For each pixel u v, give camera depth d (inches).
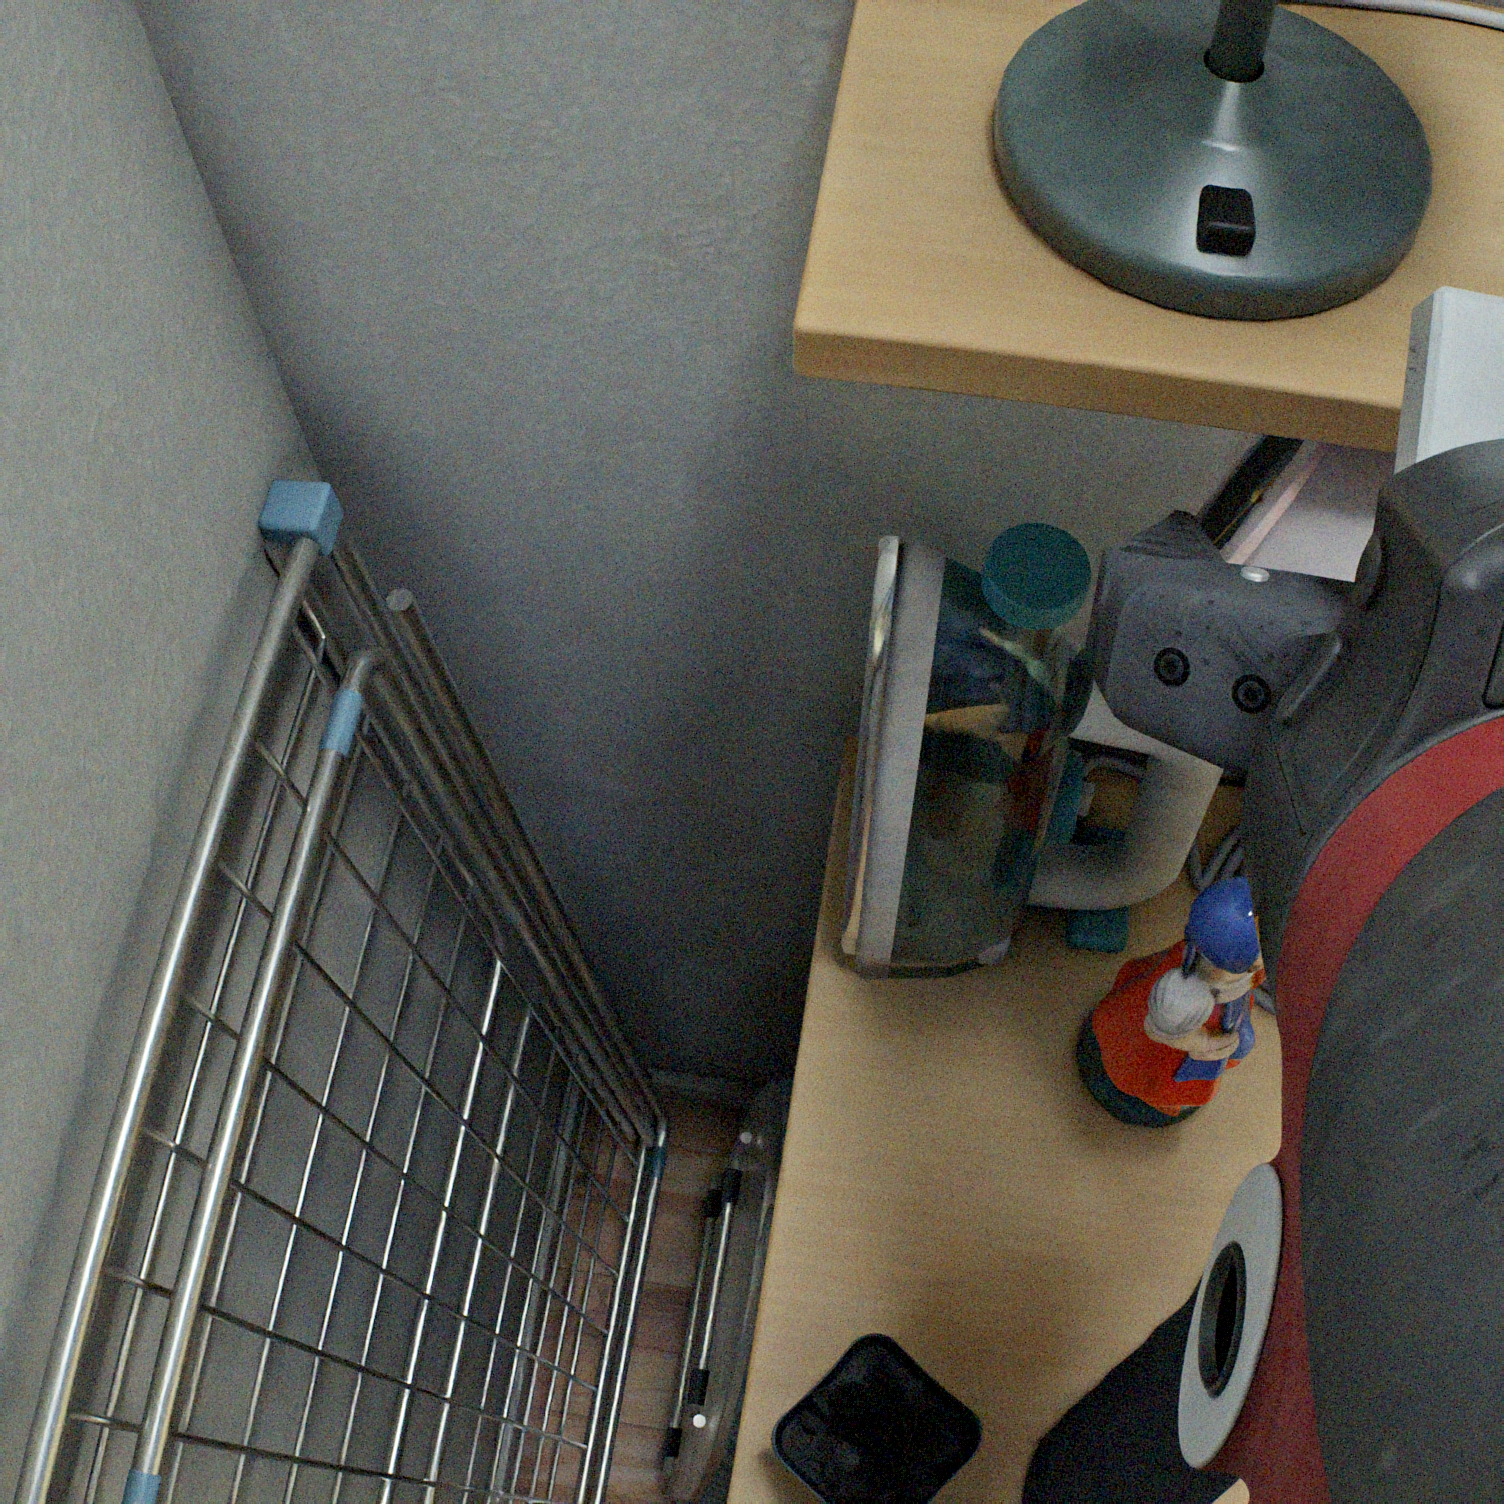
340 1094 32.85
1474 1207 5.49
